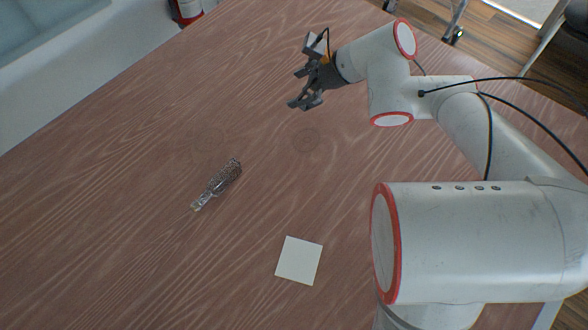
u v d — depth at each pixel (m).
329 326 0.869
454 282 0.334
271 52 1.285
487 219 0.336
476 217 0.337
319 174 1.060
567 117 1.157
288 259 0.940
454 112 0.612
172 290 0.907
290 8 1.393
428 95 0.691
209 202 1.018
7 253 0.949
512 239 0.330
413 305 0.372
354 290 0.908
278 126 1.138
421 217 0.337
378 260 0.399
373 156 1.088
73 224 0.987
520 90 1.208
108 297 0.899
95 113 1.160
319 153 1.093
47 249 0.955
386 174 1.060
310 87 0.867
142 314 0.881
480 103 0.600
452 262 0.328
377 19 1.365
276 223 0.989
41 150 1.095
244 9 1.389
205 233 0.976
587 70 2.324
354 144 1.108
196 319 0.876
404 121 0.724
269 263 0.939
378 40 0.719
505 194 0.354
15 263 0.937
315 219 0.995
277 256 0.947
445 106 0.643
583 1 1.791
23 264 0.936
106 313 0.882
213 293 0.904
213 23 1.353
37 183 1.044
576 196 0.358
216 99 1.187
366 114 1.160
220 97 1.191
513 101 1.186
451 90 0.659
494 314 0.883
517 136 0.500
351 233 0.977
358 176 1.057
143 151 1.095
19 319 0.875
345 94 1.198
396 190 0.360
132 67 1.251
